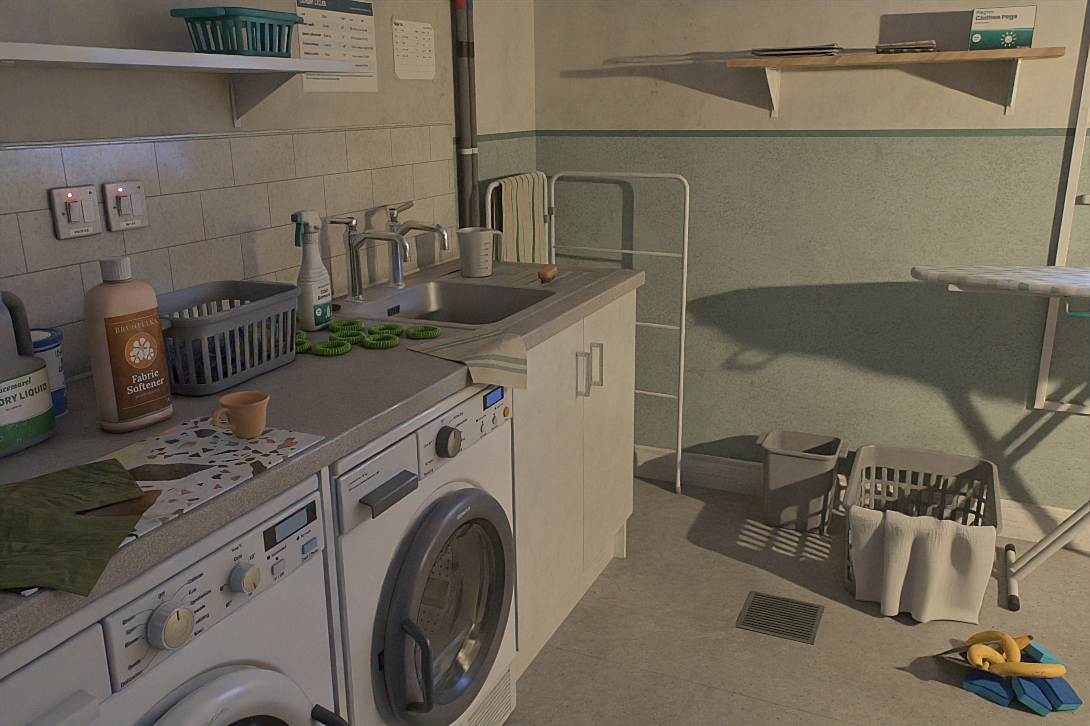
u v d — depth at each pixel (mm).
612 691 2225
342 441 1376
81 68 1619
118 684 1061
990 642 2280
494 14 2939
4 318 1277
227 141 1935
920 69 2747
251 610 1261
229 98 1942
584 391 2333
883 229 2901
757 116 2970
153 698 1119
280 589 1313
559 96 3228
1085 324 2741
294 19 1808
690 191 3122
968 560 2439
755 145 2995
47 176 1573
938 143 2777
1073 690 2172
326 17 2195
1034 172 2695
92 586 969
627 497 2753
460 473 1770
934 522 2458
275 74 1892
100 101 1663
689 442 3360
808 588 2675
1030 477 2912
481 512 1766
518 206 2980
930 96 2754
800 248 3020
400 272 2402
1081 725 2105
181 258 1853
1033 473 2905
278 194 2092
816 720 2119
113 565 1017
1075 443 2834
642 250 3246
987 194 2758
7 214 1516
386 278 2517
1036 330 2798
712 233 3127
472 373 1710
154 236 1787
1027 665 2164
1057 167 2669
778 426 3206
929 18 2705
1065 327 2764
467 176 2810
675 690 2226
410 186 2580
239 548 1217
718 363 3237
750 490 3294
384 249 2495
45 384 1353
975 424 2937
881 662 2330
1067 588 2671
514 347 1869
